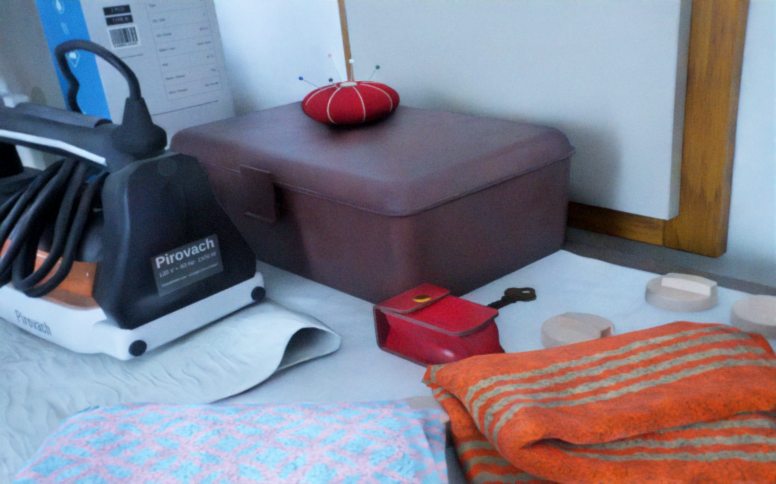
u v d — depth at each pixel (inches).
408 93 35.09
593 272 25.84
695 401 16.74
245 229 28.33
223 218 23.26
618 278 25.28
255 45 43.31
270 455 14.28
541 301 24.28
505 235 25.30
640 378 17.89
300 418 15.47
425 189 22.60
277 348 21.21
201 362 22.18
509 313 23.76
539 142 25.33
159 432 15.31
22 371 22.42
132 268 21.56
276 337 21.35
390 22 34.34
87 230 23.05
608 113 28.96
